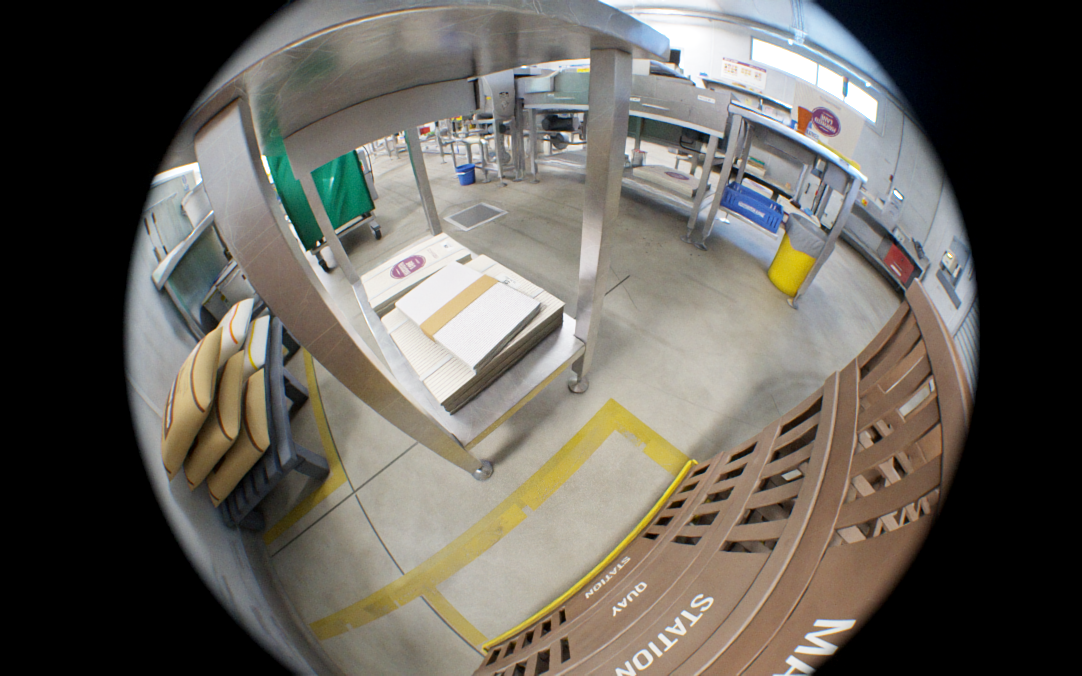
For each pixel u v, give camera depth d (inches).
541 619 11.31
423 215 66.22
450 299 22.28
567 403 30.44
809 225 36.74
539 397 30.98
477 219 61.67
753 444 11.55
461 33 3.92
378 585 14.99
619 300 41.35
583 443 27.24
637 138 66.86
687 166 110.09
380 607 13.00
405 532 19.99
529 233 55.30
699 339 36.11
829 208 69.26
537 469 25.52
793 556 2.89
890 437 2.01
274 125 3.94
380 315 25.47
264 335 24.60
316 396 29.72
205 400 7.73
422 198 32.49
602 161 11.62
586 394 31.14
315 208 20.92
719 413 28.48
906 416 2.92
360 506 20.95
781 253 41.26
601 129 10.30
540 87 48.95
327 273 51.23
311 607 8.84
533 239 53.55
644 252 50.54
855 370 5.08
